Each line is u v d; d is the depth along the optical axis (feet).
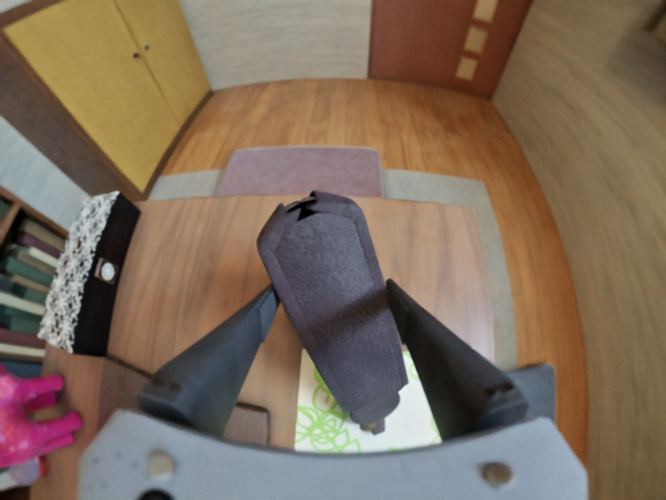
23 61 0.601
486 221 2.287
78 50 1.001
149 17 1.619
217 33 2.768
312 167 2.372
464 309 0.801
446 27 2.555
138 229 1.027
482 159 2.743
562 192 2.112
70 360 0.706
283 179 2.321
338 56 3.322
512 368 1.612
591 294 1.604
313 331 0.470
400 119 3.092
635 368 0.883
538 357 1.630
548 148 2.265
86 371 0.692
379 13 2.573
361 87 3.543
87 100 1.319
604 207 1.448
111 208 0.844
